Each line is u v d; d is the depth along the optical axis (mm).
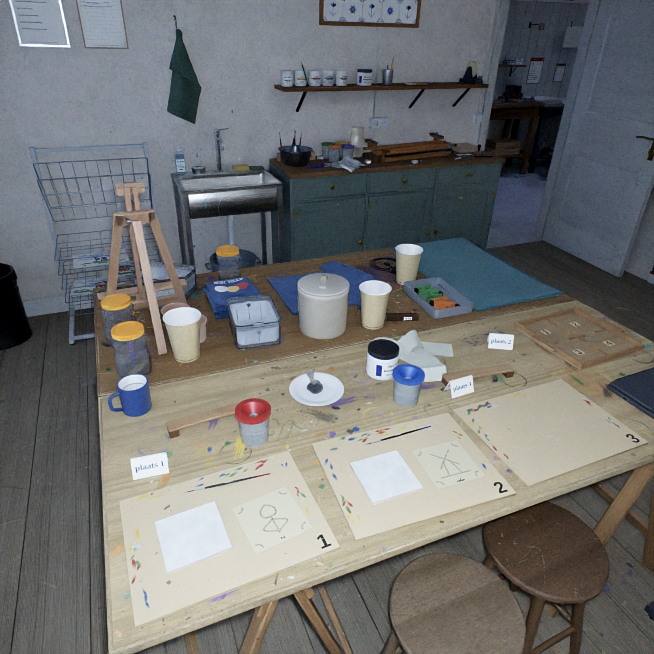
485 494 1190
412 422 1401
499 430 1382
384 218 3546
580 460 1293
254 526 1097
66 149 2951
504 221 5273
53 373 2820
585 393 1547
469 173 3629
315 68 3325
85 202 3175
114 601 960
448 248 2519
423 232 3720
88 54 2838
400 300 2051
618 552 1930
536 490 1215
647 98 3660
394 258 2427
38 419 2493
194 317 1650
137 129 3098
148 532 1080
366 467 1242
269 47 3165
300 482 1207
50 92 2853
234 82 3181
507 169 7278
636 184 3830
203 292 2071
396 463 1256
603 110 4008
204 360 1651
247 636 1149
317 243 3437
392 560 1875
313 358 1676
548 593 1291
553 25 6825
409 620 1223
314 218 3343
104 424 1378
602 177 4097
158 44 2939
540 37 6834
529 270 4197
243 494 1173
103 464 1254
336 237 3471
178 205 3357
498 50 3740
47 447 2332
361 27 3317
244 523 1103
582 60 4147
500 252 4527
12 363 2893
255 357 1673
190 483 1197
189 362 1639
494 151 6843
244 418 1267
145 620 923
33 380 2761
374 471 1231
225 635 1633
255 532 1084
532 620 1377
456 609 1249
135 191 1548
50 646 1596
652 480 2246
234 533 1082
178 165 3209
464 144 3976
